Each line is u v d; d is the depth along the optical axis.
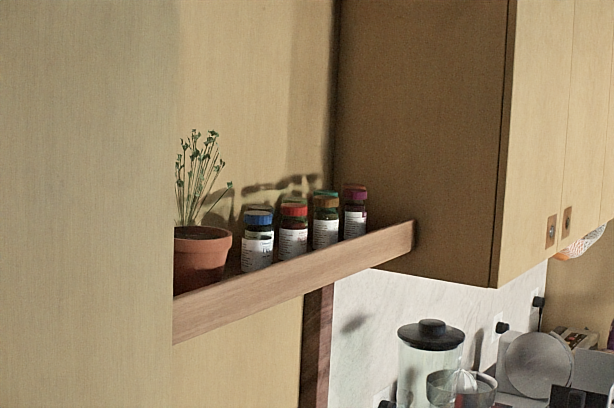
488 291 2.770
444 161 1.779
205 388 1.626
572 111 2.052
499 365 2.685
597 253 3.173
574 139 2.092
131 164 0.851
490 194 1.740
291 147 1.758
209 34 1.506
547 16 1.825
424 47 1.770
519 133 1.753
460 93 1.745
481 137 1.735
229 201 1.612
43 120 0.752
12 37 0.712
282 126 1.723
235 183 1.620
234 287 1.322
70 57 0.768
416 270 1.836
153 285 0.899
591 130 2.217
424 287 2.352
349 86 1.860
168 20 0.868
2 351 0.743
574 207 2.161
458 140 1.759
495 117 1.717
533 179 1.861
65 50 0.762
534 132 1.831
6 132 0.720
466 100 1.741
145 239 0.880
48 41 0.745
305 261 1.479
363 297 2.070
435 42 1.757
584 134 2.164
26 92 0.732
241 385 1.722
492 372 2.904
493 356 2.893
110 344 0.856
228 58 1.557
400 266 1.852
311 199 1.844
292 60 1.723
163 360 0.925
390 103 1.820
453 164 1.770
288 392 1.871
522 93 1.742
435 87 1.769
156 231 0.893
